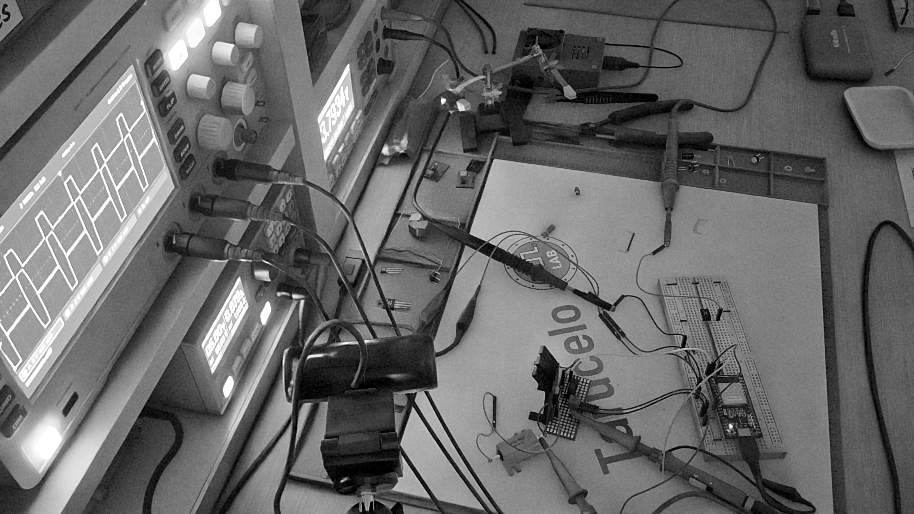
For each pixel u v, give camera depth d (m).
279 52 0.606
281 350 0.693
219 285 0.606
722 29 1.003
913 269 0.748
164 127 0.503
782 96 0.915
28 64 0.366
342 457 0.442
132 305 0.503
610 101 0.912
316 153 0.700
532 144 0.867
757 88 0.926
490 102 0.858
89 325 0.462
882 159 0.844
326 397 0.493
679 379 0.667
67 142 0.424
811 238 0.765
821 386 0.660
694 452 0.624
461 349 0.691
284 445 0.645
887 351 0.690
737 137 0.872
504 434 0.638
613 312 0.713
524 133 0.856
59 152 0.420
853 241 0.771
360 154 0.834
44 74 0.376
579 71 0.913
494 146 0.861
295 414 0.487
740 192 0.807
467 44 0.996
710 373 0.656
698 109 0.904
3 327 0.401
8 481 0.427
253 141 0.603
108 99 0.451
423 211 0.764
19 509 0.442
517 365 0.679
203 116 0.542
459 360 0.684
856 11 1.021
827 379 0.670
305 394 0.488
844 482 0.611
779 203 0.795
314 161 0.698
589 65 0.918
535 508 0.598
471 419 0.647
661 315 0.710
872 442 0.635
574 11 1.037
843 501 0.601
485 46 0.986
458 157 0.857
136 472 0.608
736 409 0.632
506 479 0.613
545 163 0.848
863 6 1.027
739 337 0.683
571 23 1.020
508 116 0.875
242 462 0.636
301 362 0.476
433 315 0.705
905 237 0.770
